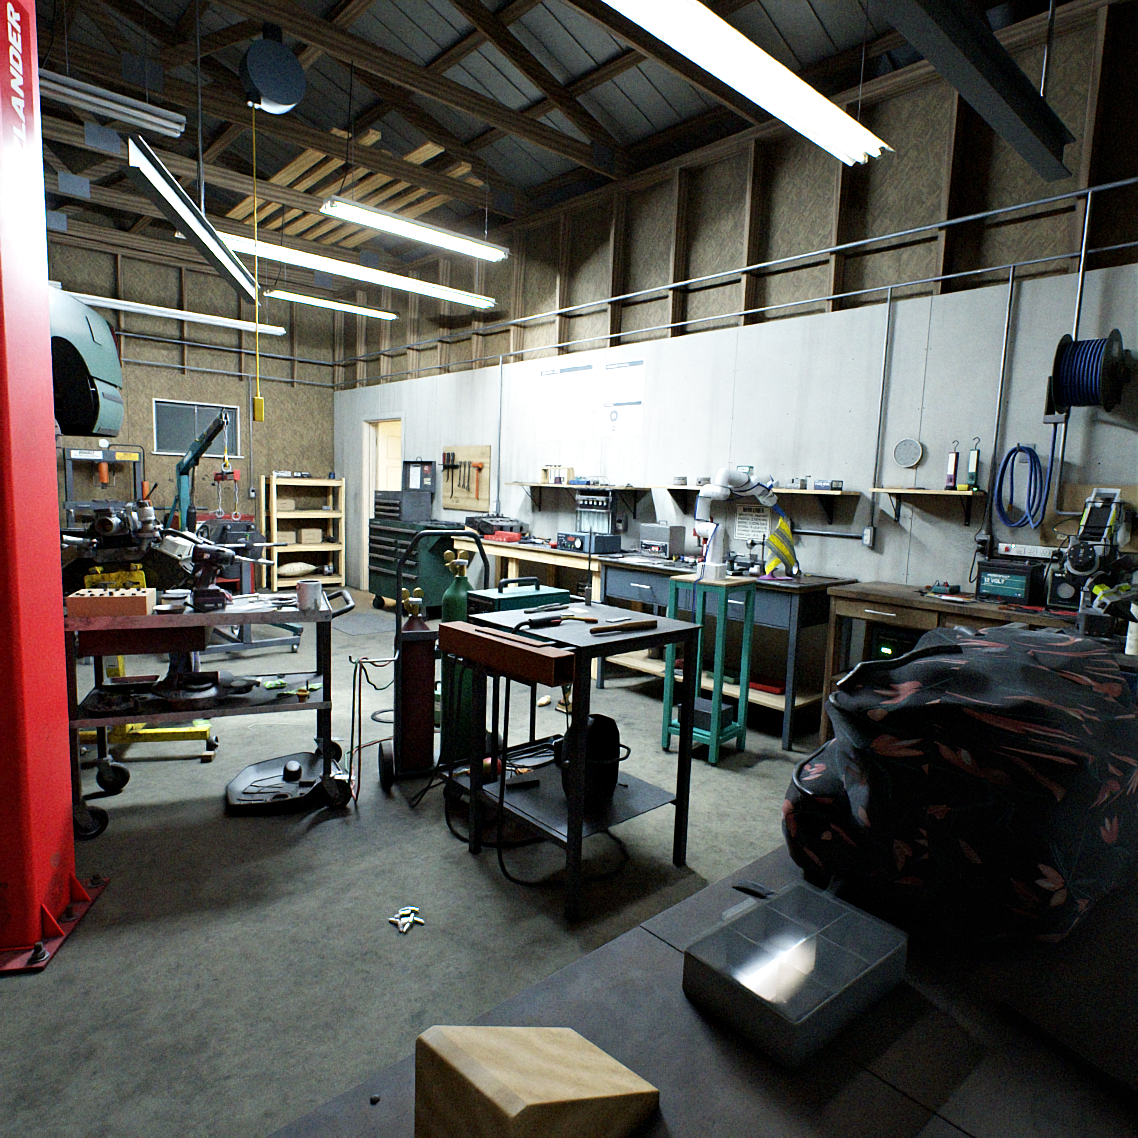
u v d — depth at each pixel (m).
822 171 4.367
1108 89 3.329
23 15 1.955
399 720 3.270
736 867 2.676
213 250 3.809
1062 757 0.614
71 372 3.909
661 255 5.315
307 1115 0.500
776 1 4.004
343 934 2.203
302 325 8.962
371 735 3.907
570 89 4.990
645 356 5.317
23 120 1.961
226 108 4.691
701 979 0.616
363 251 7.915
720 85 4.227
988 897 0.665
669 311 5.133
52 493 2.141
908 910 0.774
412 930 2.234
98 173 6.262
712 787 3.387
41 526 2.079
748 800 3.259
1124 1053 0.583
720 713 3.622
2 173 1.865
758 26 4.183
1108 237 3.357
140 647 2.712
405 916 2.304
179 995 1.922
